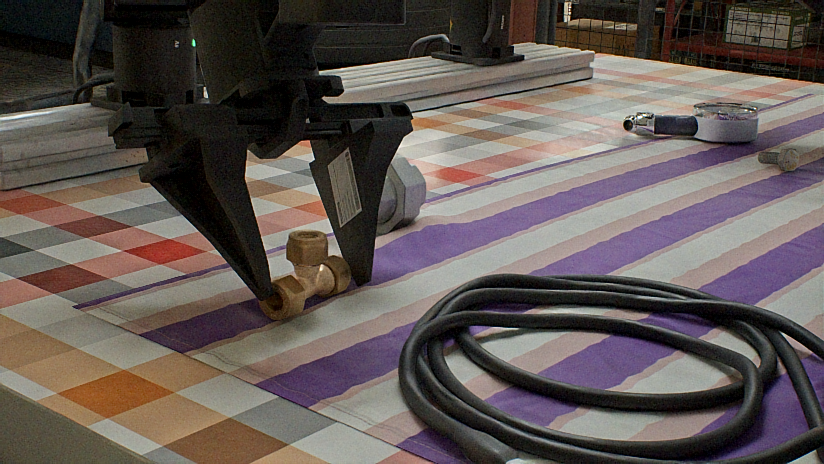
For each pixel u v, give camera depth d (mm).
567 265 660
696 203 802
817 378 520
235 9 567
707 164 918
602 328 562
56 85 5840
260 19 563
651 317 585
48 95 1912
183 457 428
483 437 427
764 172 900
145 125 535
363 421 460
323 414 465
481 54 1180
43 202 743
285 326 553
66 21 6502
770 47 4257
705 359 536
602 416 473
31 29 6725
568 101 1167
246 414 464
